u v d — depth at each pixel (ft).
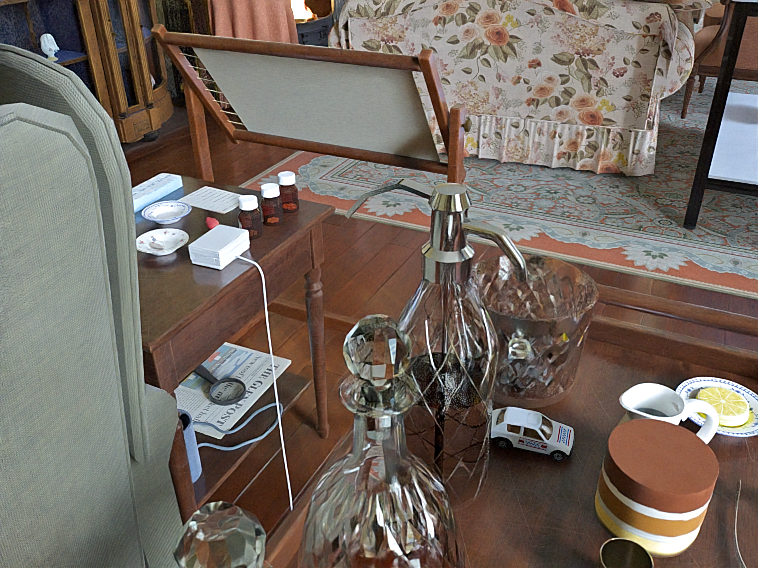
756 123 10.060
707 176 8.415
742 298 7.420
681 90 14.339
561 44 9.699
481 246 8.516
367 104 4.932
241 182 10.375
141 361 2.460
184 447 3.870
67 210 1.896
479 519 2.095
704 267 7.970
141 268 3.962
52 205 1.832
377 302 7.434
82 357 2.156
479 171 10.598
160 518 3.159
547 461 2.297
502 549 2.001
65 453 2.214
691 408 2.052
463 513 2.115
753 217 9.094
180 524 3.314
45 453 2.114
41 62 1.995
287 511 5.012
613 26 9.331
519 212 9.310
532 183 10.168
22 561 2.177
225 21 12.840
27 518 2.131
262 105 5.476
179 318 3.511
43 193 1.789
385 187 1.774
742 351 2.643
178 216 4.431
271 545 1.904
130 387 2.508
